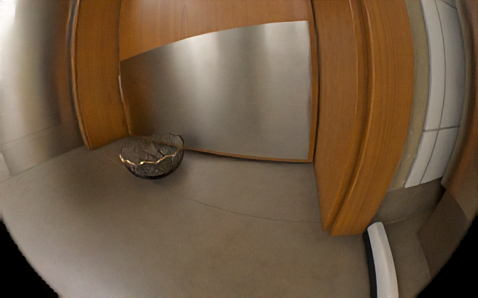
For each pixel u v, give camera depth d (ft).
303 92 1.226
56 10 0.977
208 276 0.409
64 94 1.446
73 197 0.670
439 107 0.278
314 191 0.962
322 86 1.075
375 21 0.343
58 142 1.282
